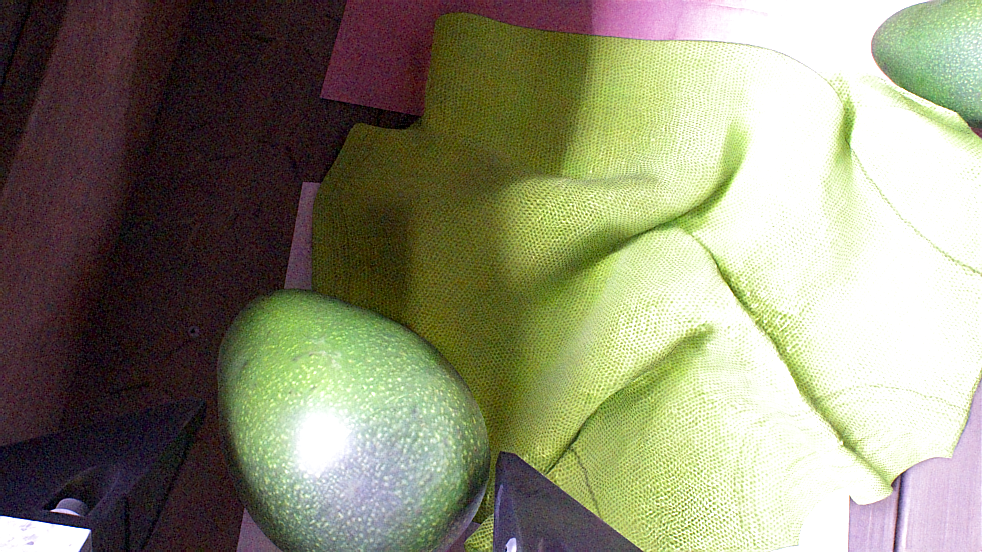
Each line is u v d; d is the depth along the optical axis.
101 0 0.369
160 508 0.164
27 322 0.361
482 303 0.365
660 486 0.363
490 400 0.376
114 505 0.134
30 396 0.373
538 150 0.405
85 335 0.407
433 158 0.380
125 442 0.156
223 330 0.404
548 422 0.345
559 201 0.349
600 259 0.387
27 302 0.358
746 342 0.329
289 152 0.422
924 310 0.370
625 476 0.359
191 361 0.402
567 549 0.151
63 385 0.396
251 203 0.418
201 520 0.384
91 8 0.363
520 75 0.411
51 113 0.350
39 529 0.120
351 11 0.436
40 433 0.386
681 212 0.367
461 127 0.394
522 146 0.405
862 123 0.392
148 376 0.403
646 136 0.397
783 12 0.412
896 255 0.378
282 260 0.410
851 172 0.381
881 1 0.407
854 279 0.377
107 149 0.395
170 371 0.402
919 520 0.354
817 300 0.374
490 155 0.371
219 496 0.386
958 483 0.356
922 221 0.380
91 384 0.405
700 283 0.339
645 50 0.411
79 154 0.374
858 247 0.378
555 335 0.384
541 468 0.347
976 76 0.331
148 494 0.151
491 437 0.376
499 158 0.370
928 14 0.353
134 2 0.394
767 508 0.358
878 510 0.357
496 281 0.360
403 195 0.367
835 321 0.373
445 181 0.369
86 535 0.121
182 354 0.404
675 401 0.370
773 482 0.360
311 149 0.422
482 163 0.369
